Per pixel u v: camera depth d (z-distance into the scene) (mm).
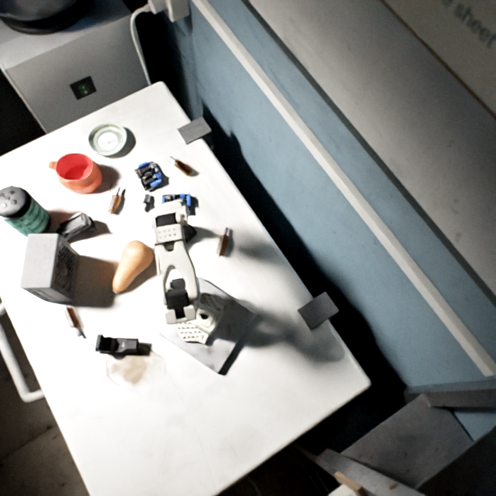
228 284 957
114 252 978
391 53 508
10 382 1693
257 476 1598
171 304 688
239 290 953
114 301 940
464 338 656
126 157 1061
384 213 704
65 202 1017
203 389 882
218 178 1046
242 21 794
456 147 494
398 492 497
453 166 514
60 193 1025
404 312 824
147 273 962
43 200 1018
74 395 874
